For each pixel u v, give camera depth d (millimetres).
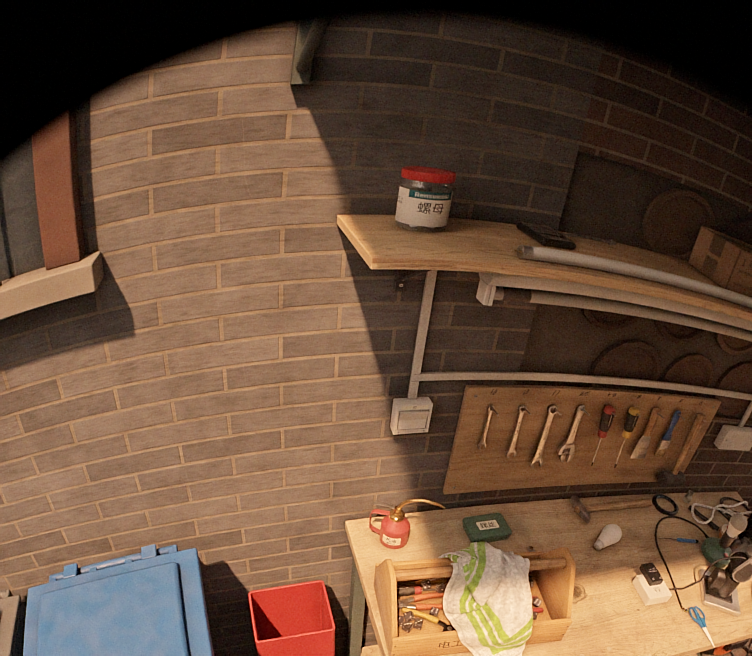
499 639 1291
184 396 1069
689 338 1257
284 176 721
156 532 1369
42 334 807
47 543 1255
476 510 1627
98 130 505
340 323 1038
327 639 1585
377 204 820
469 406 1306
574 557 1573
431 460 1449
